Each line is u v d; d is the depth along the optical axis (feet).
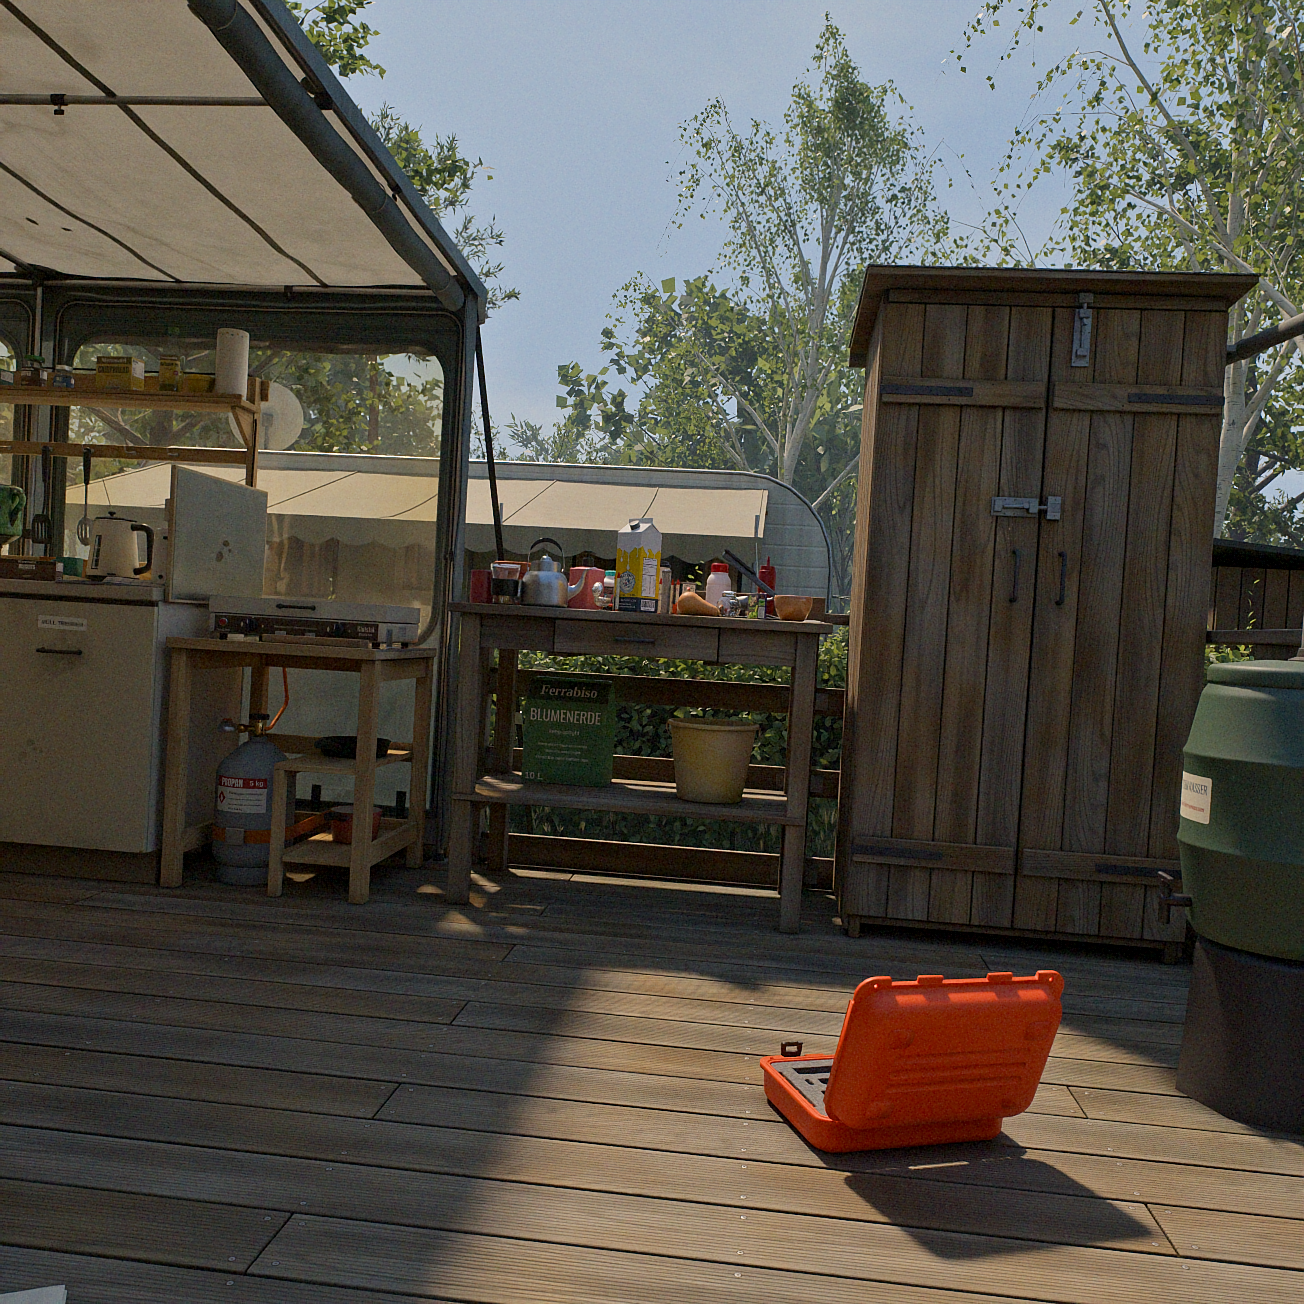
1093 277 9.502
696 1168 5.600
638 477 28.356
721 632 10.215
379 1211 5.022
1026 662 9.906
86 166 9.477
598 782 11.394
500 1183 5.336
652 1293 4.519
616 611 10.227
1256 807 6.496
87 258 12.018
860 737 10.073
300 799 12.555
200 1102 6.012
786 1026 7.728
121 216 10.535
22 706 10.468
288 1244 4.714
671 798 10.892
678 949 9.445
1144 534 9.781
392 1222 4.947
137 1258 4.557
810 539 27.924
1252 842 6.507
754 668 18.963
